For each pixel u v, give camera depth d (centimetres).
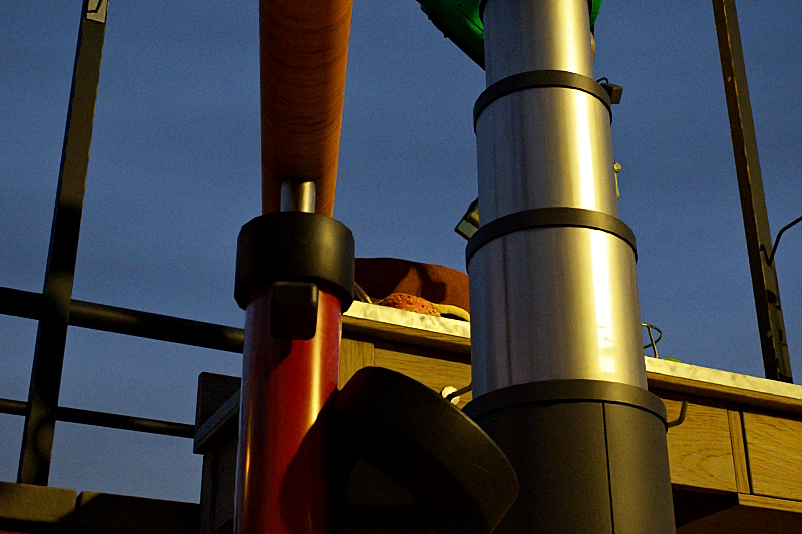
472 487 40.2
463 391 136.5
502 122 104.3
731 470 154.1
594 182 101.2
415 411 40.3
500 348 94.7
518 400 90.4
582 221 97.3
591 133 103.4
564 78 104.5
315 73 41.0
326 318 43.9
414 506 41.1
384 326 136.8
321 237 44.5
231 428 166.0
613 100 165.0
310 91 41.8
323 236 44.5
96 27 218.4
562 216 97.2
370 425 40.5
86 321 196.3
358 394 41.5
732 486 153.1
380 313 137.2
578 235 96.9
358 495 41.1
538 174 100.5
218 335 204.8
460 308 164.6
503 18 110.1
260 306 43.8
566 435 88.5
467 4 159.6
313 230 44.5
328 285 44.3
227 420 163.4
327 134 44.9
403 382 41.1
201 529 169.8
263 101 43.8
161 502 170.5
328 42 39.7
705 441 154.1
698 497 159.8
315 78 41.2
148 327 200.0
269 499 40.4
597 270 96.0
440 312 162.8
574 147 101.8
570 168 100.8
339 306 44.9
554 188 99.8
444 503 40.6
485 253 99.4
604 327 94.0
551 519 86.0
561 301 94.2
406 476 40.5
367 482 41.3
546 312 94.0
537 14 108.8
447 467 39.8
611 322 94.5
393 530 40.7
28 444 183.6
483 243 100.0
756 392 157.9
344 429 41.7
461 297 165.3
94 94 212.7
